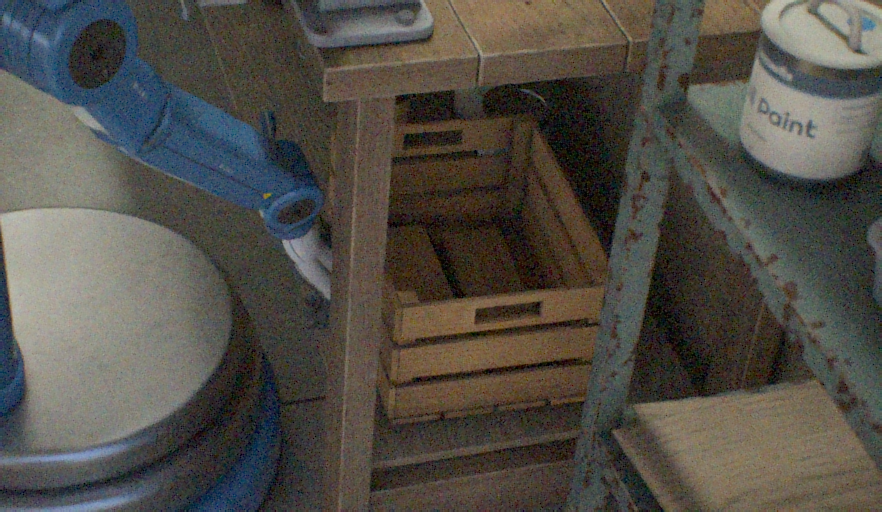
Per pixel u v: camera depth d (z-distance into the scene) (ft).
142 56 10.535
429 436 7.136
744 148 4.517
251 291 8.811
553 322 7.723
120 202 9.335
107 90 5.127
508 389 7.190
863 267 4.199
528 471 7.118
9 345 6.561
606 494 5.767
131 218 7.731
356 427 6.547
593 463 5.640
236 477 7.160
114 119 5.274
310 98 9.119
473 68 5.392
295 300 8.779
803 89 4.265
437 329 6.855
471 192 8.543
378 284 6.098
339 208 6.061
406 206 8.063
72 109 5.364
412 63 5.313
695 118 4.682
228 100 10.214
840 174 4.428
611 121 8.574
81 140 9.775
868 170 4.540
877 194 4.454
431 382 7.063
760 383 7.081
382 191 5.824
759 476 5.249
